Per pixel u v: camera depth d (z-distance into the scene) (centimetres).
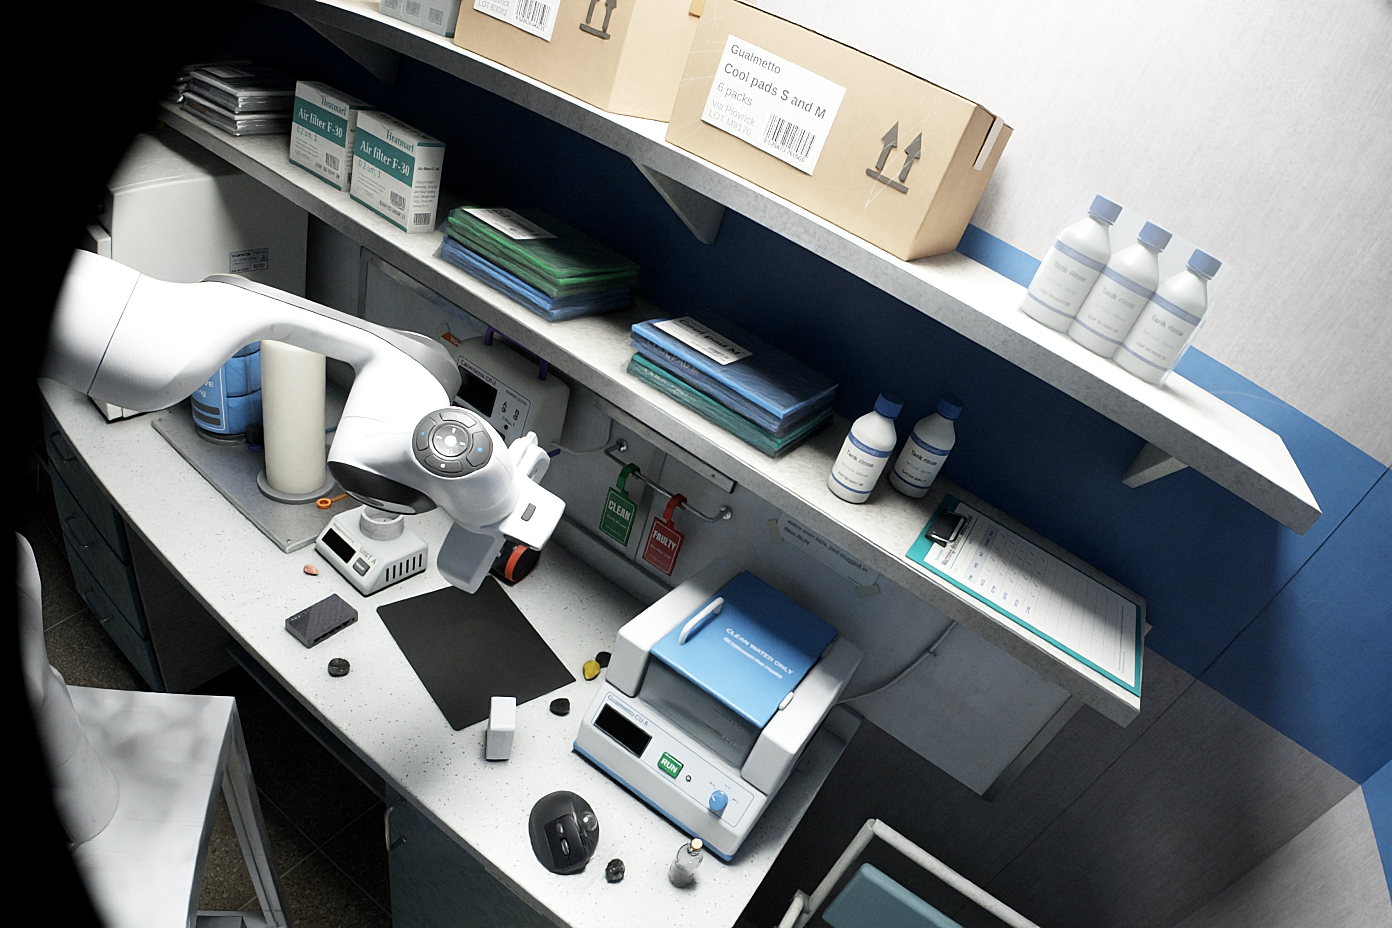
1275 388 87.2
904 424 110.5
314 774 175.0
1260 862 114.9
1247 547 96.5
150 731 86.5
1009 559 96.7
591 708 109.7
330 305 155.7
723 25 70.8
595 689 126.5
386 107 126.9
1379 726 97.7
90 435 118.9
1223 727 108.5
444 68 84.0
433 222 107.9
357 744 100.7
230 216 123.8
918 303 72.6
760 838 116.3
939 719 130.2
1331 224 77.2
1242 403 89.6
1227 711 107.2
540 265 95.4
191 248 120.0
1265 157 77.4
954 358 103.2
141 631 143.7
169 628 149.7
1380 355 80.4
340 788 175.4
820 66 69.2
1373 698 96.6
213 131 110.8
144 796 79.9
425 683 112.9
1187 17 74.5
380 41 86.2
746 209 76.0
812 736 118.3
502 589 135.3
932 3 85.0
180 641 154.5
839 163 72.8
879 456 88.2
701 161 76.8
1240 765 109.7
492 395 125.7
